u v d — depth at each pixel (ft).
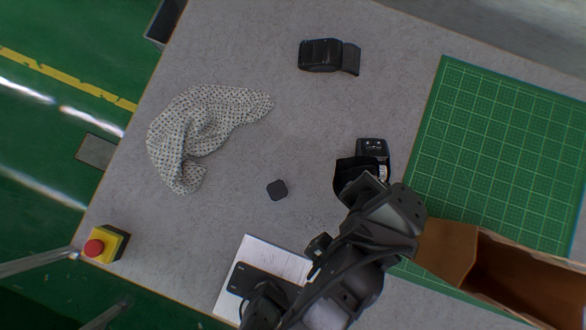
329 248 1.296
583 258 2.309
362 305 1.038
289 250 2.314
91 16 5.616
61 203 5.202
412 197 1.216
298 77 2.480
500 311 2.253
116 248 2.175
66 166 5.279
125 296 5.019
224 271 2.295
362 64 2.494
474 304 2.259
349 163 2.294
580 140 2.409
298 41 2.518
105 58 5.518
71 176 5.258
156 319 4.976
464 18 3.328
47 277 5.051
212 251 2.313
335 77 2.480
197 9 2.551
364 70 2.488
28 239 5.129
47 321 4.970
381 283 1.113
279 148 2.409
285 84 2.473
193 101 2.371
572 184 2.367
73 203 5.202
